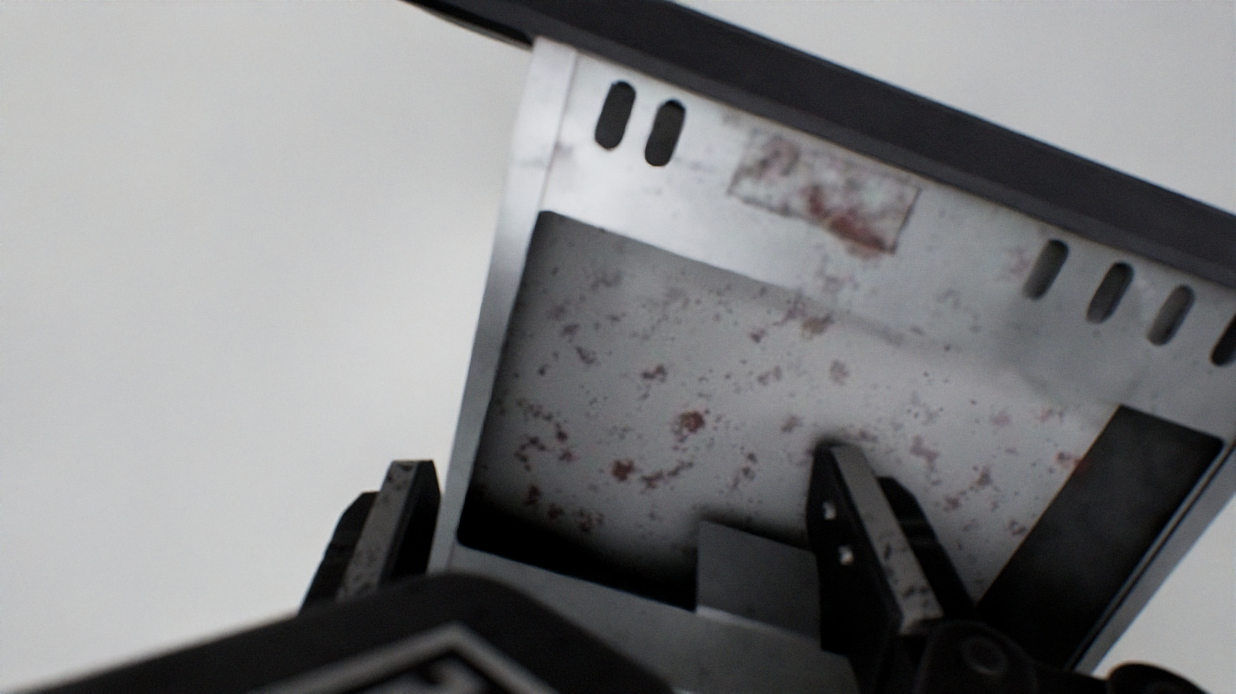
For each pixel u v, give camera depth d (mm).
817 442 132
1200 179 312
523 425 130
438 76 347
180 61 361
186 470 358
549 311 124
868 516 106
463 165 345
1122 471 124
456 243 345
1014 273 96
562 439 131
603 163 92
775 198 93
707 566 118
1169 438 118
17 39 370
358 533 113
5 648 366
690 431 131
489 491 134
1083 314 98
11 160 369
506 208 92
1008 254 95
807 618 117
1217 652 309
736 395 129
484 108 345
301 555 351
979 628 88
